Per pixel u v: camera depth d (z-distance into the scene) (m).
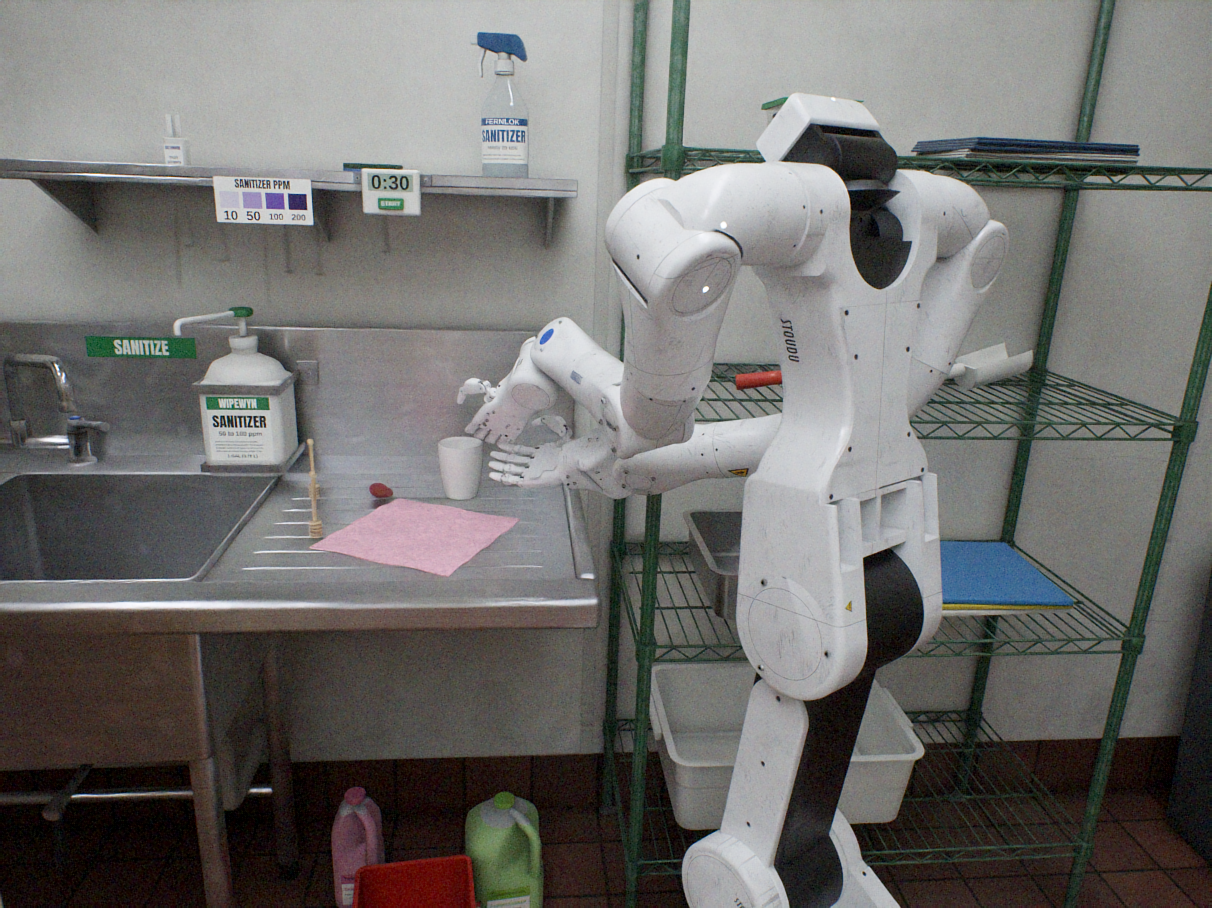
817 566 0.923
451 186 1.433
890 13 1.653
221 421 1.590
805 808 1.094
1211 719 1.991
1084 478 1.990
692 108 1.670
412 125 1.633
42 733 1.276
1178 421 1.464
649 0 1.607
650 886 1.896
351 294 1.714
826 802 1.128
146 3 1.532
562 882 1.898
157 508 1.658
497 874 1.738
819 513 0.909
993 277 1.090
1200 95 1.754
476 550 1.374
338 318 1.726
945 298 1.054
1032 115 1.735
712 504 1.922
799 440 0.957
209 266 1.674
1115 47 1.710
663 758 1.846
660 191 0.803
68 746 1.287
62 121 1.575
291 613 1.169
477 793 2.086
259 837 1.995
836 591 0.911
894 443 0.971
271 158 1.627
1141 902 1.901
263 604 1.165
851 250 0.889
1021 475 1.941
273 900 1.824
